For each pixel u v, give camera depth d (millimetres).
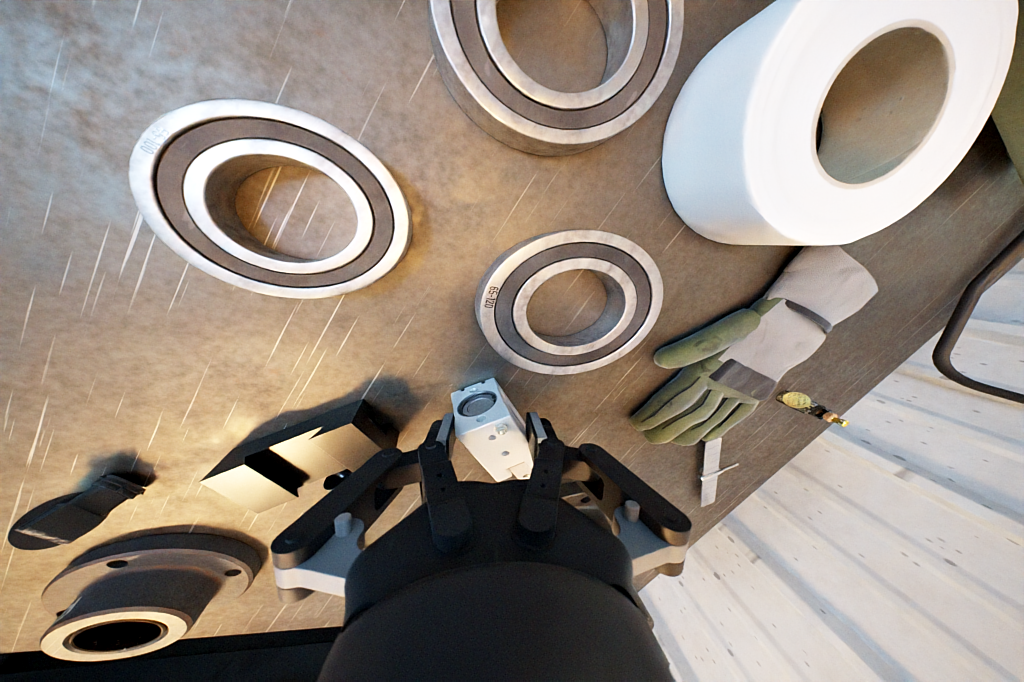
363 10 121
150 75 115
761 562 380
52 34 106
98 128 118
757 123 128
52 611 194
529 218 173
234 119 112
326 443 171
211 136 113
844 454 379
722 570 420
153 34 111
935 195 242
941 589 285
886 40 135
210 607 227
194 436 181
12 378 146
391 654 51
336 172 126
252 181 136
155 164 112
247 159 121
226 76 120
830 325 235
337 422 175
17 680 250
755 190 142
